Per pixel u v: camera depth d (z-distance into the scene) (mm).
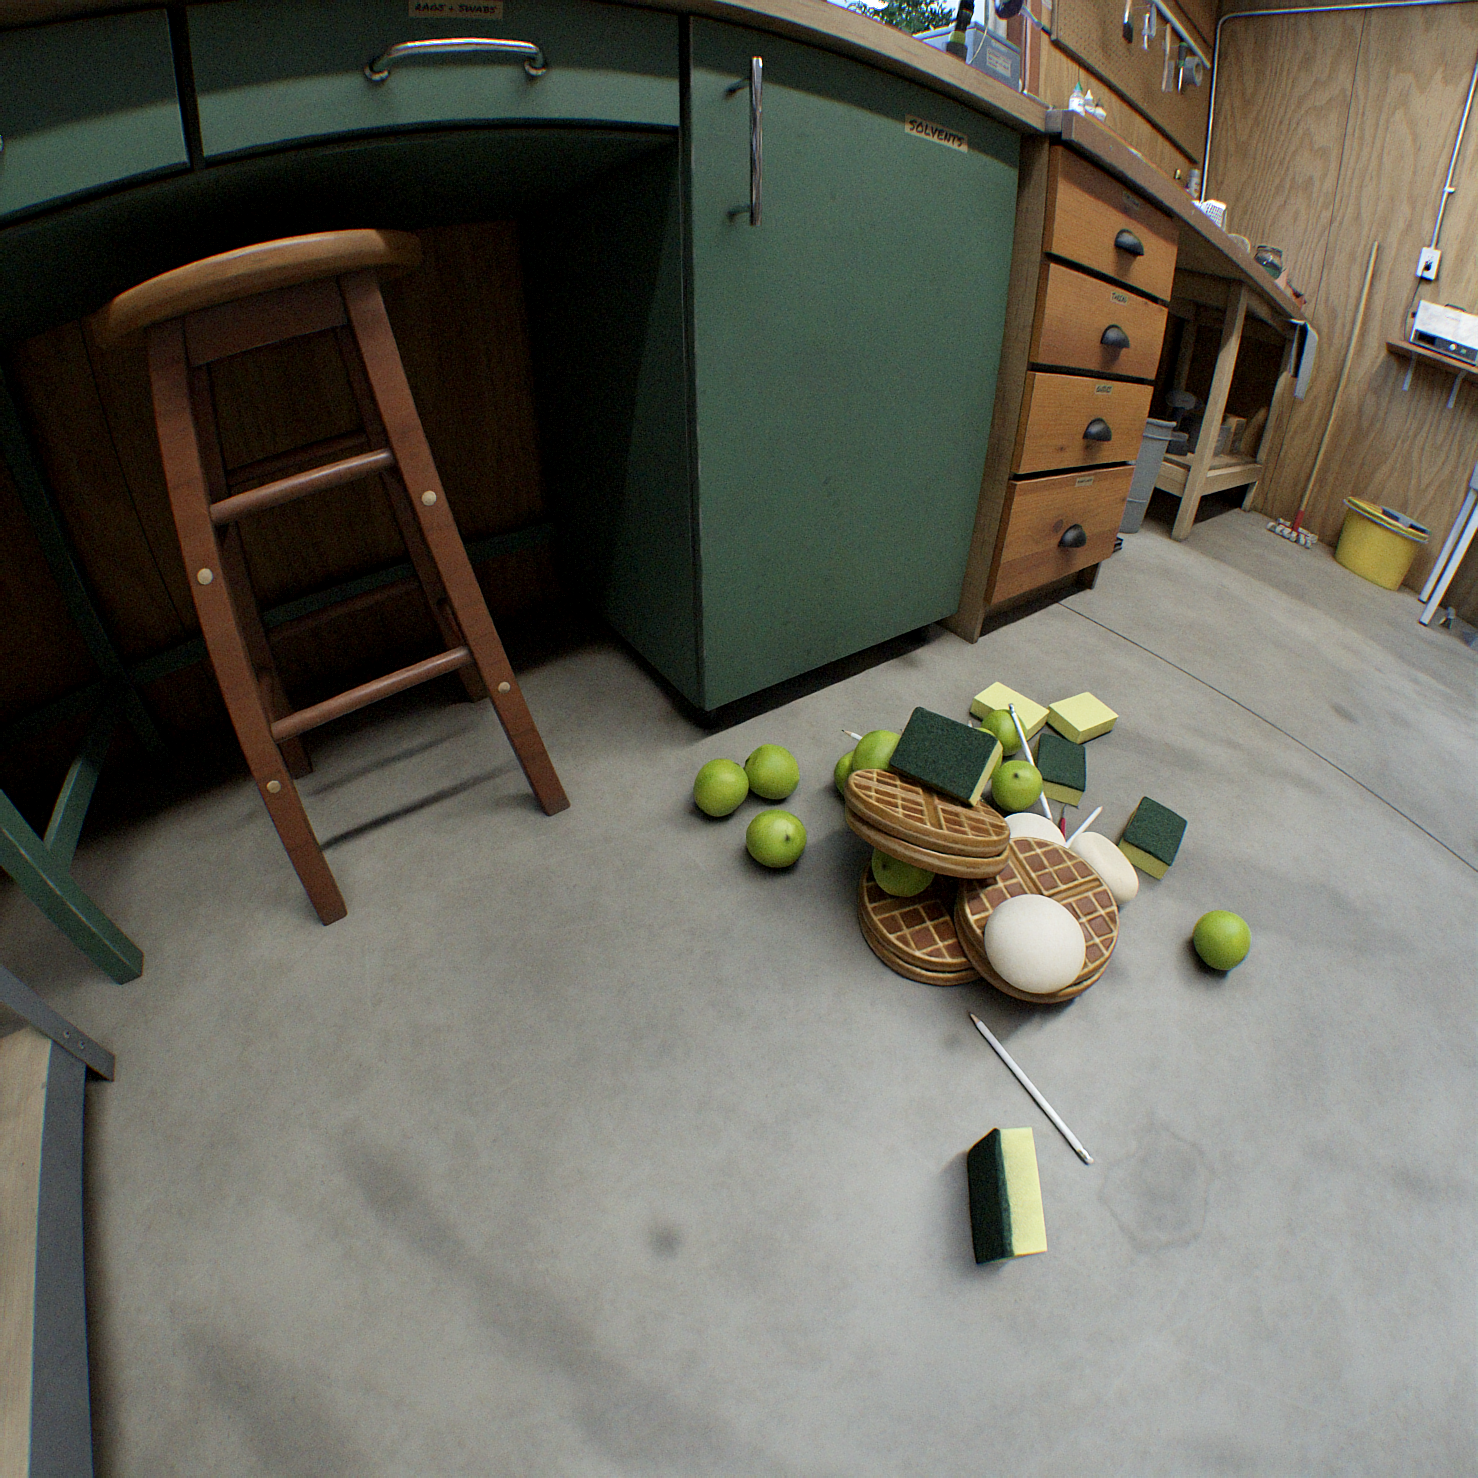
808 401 641
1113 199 649
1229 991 517
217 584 418
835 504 749
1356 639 1198
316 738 876
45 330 410
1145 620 1193
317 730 893
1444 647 1218
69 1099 326
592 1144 446
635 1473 234
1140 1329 282
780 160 456
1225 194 1569
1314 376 1661
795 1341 318
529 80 314
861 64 418
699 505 642
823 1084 491
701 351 541
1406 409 1376
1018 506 911
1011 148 563
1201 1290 293
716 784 712
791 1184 421
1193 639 1134
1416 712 928
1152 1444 207
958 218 594
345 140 297
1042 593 1252
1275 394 1780
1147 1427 218
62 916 418
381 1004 536
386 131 296
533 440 1015
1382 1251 258
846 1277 357
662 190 466
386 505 924
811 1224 393
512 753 850
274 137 246
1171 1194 367
